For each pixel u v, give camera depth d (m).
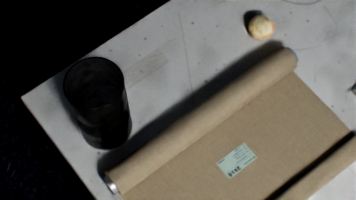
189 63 1.238
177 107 1.197
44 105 1.201
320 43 1.255
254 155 1.153
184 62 1.239
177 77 1.225
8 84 2.175
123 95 1.012
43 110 1.196
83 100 1.136
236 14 1.286
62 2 2.319
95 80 1.098
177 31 1.270
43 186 2.016
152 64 1.237
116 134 1.102
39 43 2.245
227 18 1.282
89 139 1.126
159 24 1.277
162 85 1.217
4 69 2.200
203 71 1.230
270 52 1.247
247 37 1.262
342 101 1.200
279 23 1.276
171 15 1.286
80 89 1.095
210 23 1.277
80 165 1.148
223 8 1.292
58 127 1.181
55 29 2.269
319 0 1.296
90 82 1.098
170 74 1.228
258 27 1.232
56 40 2.249
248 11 1.289
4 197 2.002
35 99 1.207
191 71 1.230
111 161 1.151
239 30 1.270
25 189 2.013
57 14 2.297
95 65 1.045
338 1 1.298
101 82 1.108
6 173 2.036
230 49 1.251
